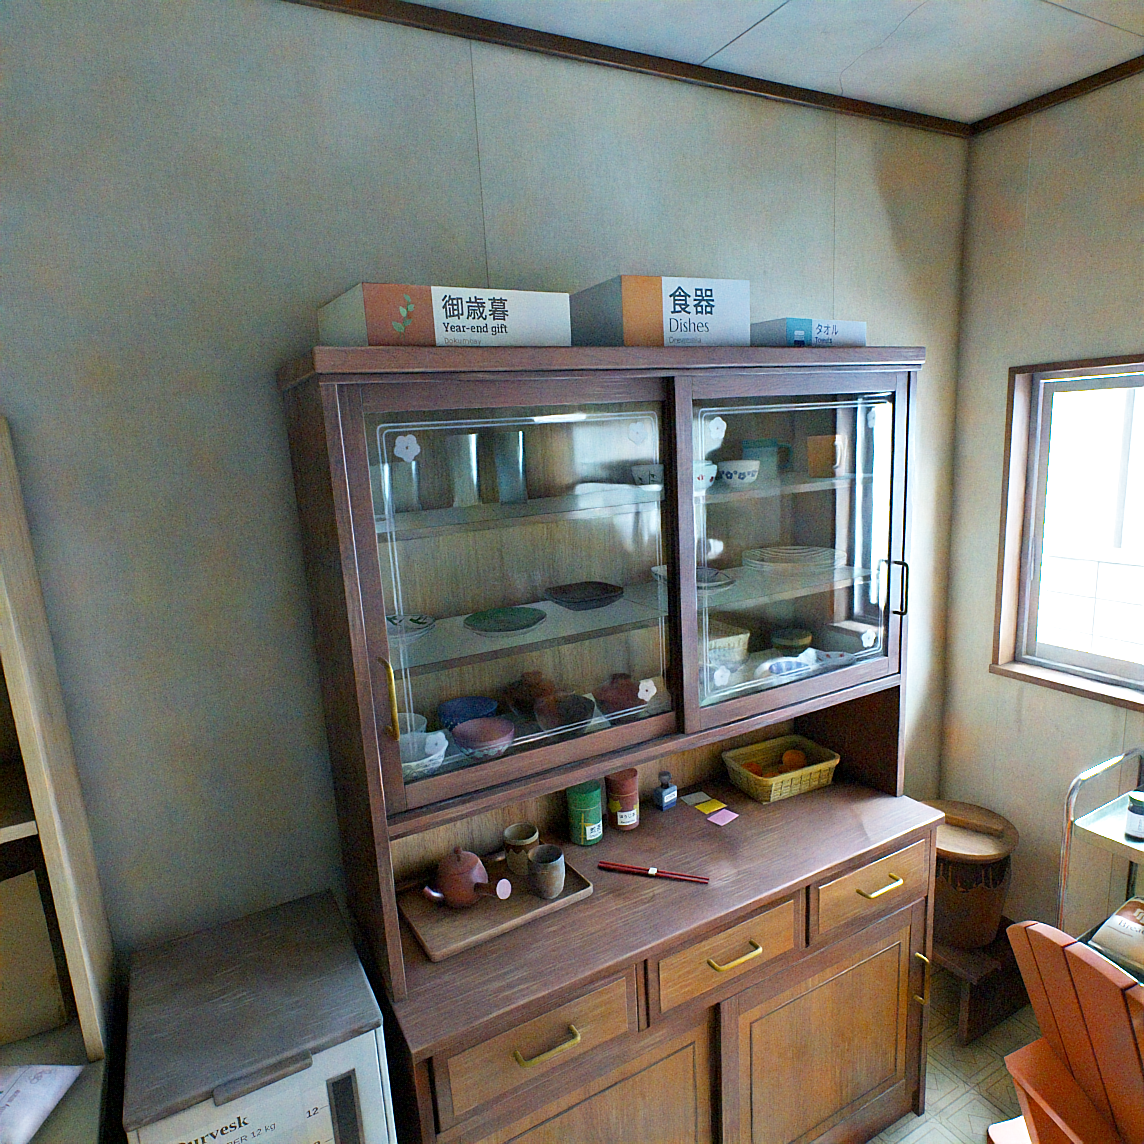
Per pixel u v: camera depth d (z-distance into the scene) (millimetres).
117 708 1235
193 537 1251
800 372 1389
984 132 1955
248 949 1209
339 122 1264
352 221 1297
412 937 1345
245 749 1342
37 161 1082
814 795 1764
